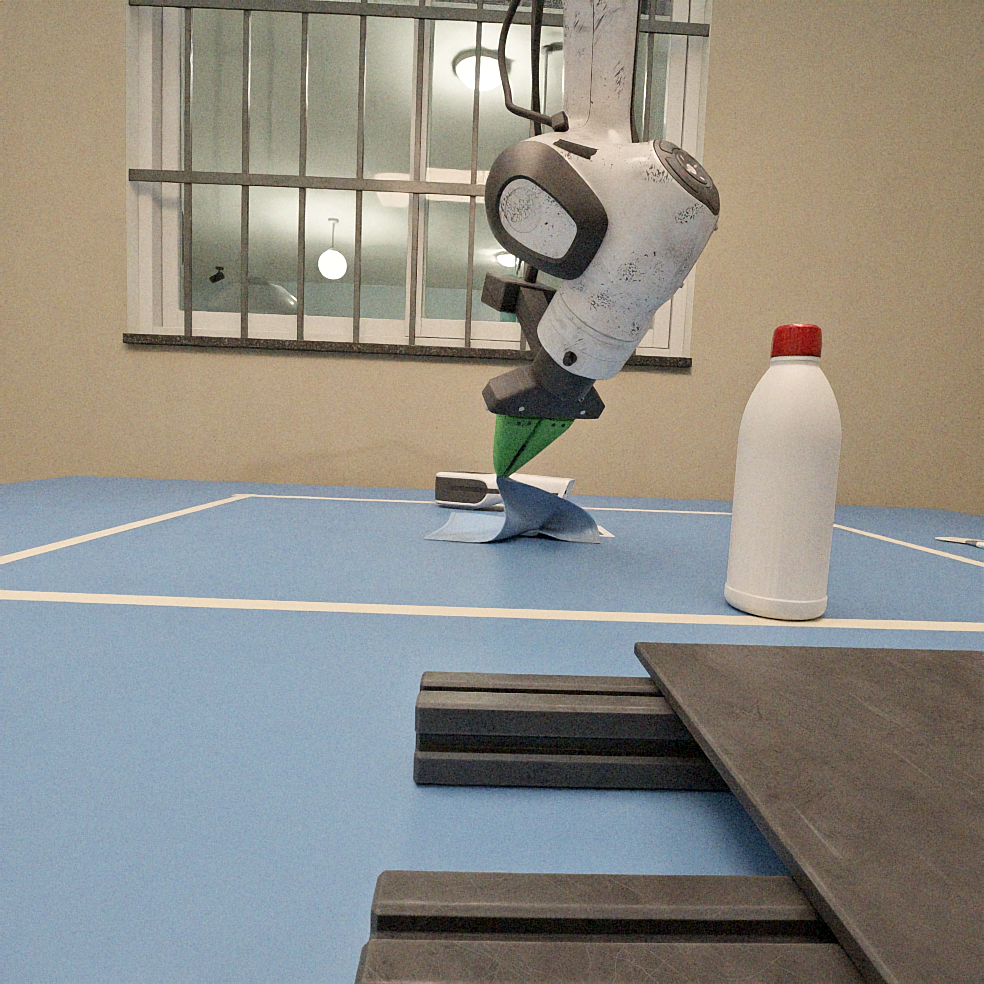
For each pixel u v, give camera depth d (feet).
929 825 0.460
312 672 1.005
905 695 0.706
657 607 1.479
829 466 1.368
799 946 0.368
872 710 0.662
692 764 0.699
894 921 0.364
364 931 0.489
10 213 4.149
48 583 1.460
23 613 1.232
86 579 1.511
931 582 1.875
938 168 4.265
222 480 4.369
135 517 2.486
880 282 4.337
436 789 0.691
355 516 2.771
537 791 0.695
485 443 4.387
